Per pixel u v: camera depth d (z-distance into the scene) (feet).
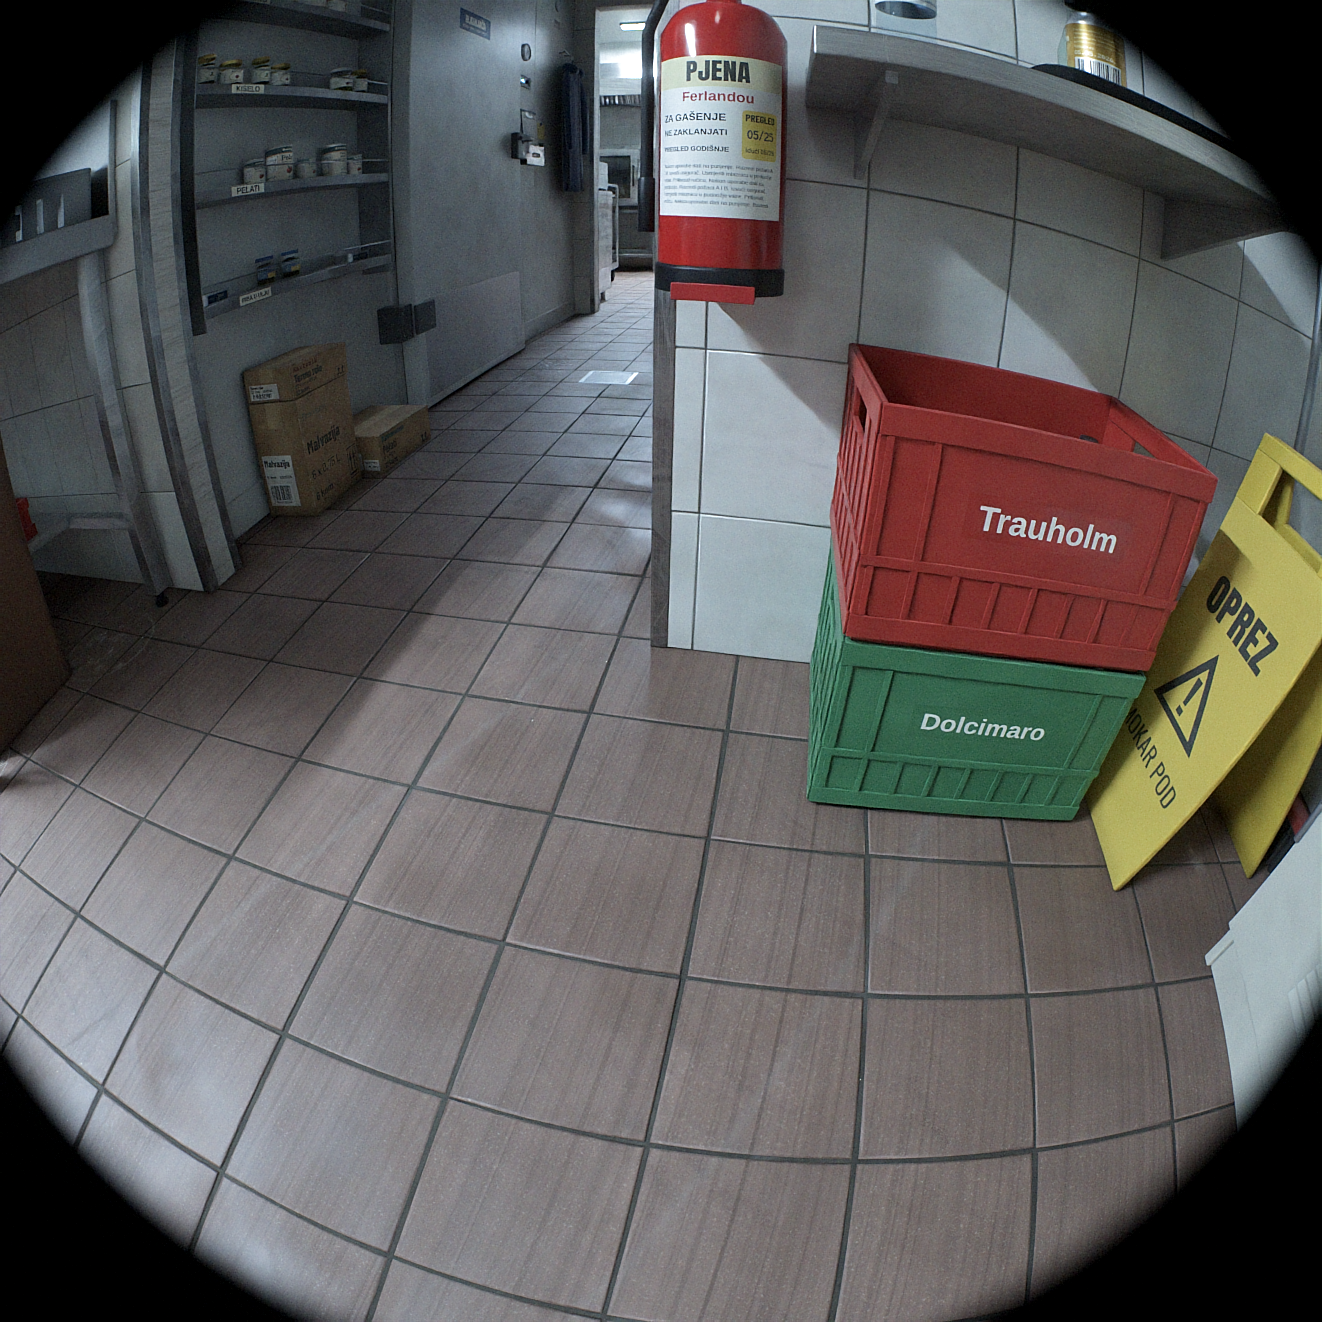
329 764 3.113
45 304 3.149
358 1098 1.799
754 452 3.169
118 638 3.932
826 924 2.462
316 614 4.169
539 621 4.114
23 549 2.955
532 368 9.290
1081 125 1.317
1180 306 2.201
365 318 6.386
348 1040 1.983
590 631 4.041
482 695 3.569
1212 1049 1.653
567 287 12.683
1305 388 2.035
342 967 2.234
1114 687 2.304
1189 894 2.325
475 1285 1.279
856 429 2.488
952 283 2.504
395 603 4.277
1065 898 2.444
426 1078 1.903
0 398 3.715
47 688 3.298
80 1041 1.648
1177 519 1.879
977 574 2.171
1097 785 2.810
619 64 16.584
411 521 5.246
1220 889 2.302
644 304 14.522
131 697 3.427
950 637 2.330
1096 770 2.563
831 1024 2.104
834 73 1.504
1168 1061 1.689
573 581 4.488
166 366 3.476
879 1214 1.475
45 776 2.802
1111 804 2.652
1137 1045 1.792
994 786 2.705
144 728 3.216
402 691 3.577
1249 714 1.882
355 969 2.235
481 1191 1.573
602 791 3.041
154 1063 1.695
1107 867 2.522
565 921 2.485
